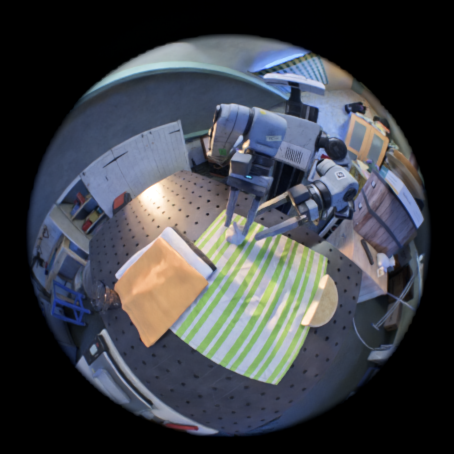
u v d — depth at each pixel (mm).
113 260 298
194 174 579
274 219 378
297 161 372
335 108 742
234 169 142
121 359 144
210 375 139
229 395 100
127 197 1142
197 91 681
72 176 437
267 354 166
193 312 228
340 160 251
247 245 325
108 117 309
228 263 297
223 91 827
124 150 918
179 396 84
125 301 204
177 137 1387
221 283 268
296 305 226
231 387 117
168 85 398
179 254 289
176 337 192
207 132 2143
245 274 279
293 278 265
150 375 111
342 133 1072
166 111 829
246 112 119
